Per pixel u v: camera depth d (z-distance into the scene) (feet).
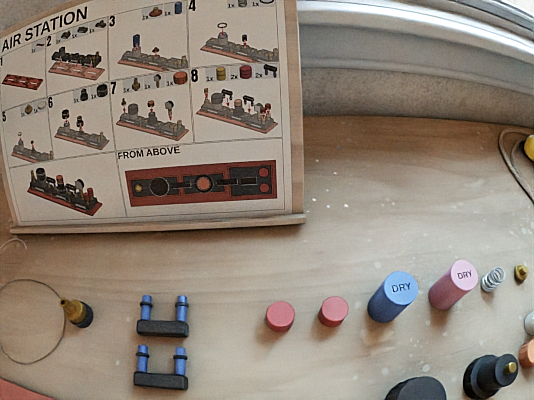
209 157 1.172
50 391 0.790
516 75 1.448
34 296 1.046
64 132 1.100
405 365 0.894
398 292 0.879
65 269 1.143
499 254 1.141
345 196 1.376
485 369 0.738
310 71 1.577
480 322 0.955
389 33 1.328
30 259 1.163
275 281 1.129
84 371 0.871
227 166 1.187
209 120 1.126
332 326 1.000
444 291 0.942
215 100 1.102
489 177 1.448
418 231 1.247
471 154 1.566
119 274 1.141
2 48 0.924
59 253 1.192
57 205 1.205
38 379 0.811
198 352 0.957
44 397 0.739
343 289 1.100
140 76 1.052
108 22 0.963
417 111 1.797
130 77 1.050
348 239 1.236
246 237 1.252
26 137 1.089
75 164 1.149
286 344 0.976
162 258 1.192
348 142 1.607
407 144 1.604
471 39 1.198
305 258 1.187
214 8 0.981
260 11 0.994
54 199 1.195
